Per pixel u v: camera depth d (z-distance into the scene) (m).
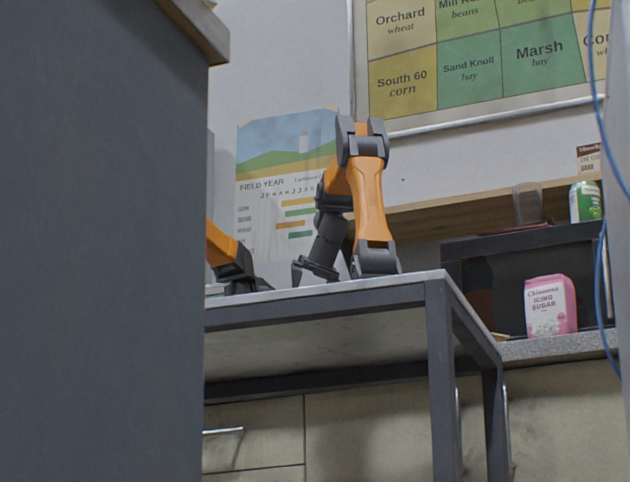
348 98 3.713
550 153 3.442
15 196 1.161
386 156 2.620
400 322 2.376
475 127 3.543
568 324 2.675
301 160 3.700
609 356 1.644
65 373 1.195
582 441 2.555
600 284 2.781
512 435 2.607
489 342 2.478
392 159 3.600
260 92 3.824
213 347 2.493
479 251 2.901
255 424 2.811
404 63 3.671
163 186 1.431
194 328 1.451
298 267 2.895
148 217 1.388
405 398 2.711
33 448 1.131
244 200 3.724
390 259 2.464
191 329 1.444
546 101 3.481
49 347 1.176
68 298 1.218
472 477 2.608
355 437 2.722
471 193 3.250
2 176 1.147
